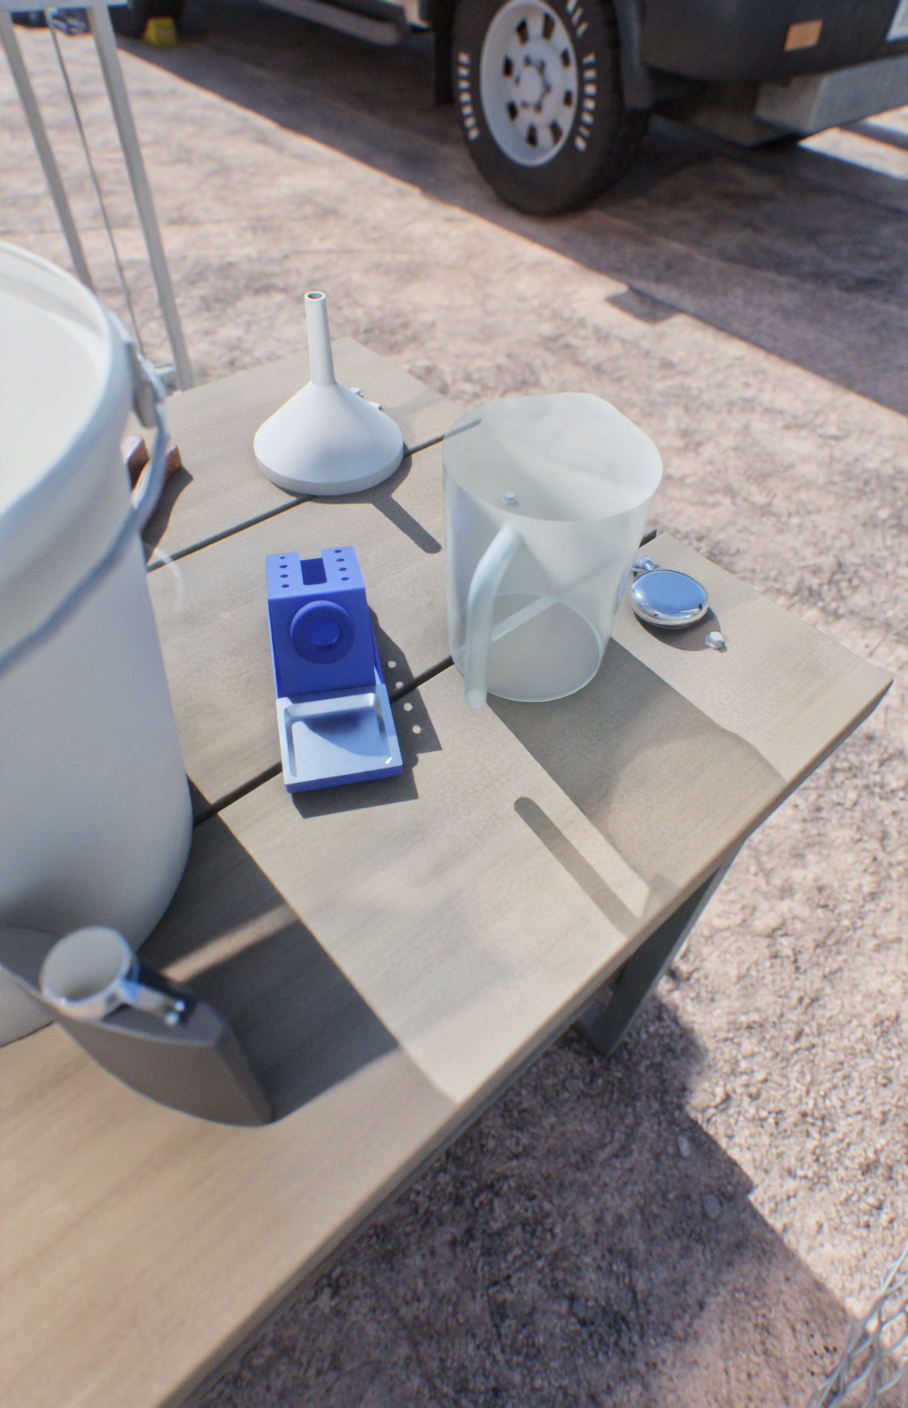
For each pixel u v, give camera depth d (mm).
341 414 612
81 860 299
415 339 2265
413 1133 337
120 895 339
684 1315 860
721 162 3517
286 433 616
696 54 2184
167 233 2660
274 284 2450
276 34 4611
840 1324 863
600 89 2474
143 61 4052
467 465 466
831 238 2985
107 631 263
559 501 505
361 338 2251
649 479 440
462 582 444
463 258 2658
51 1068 346
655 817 447
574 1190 930
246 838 424
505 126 2872
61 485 206
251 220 2773
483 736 477
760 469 1933
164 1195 318
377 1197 335
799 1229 917
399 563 574
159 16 4206
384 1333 837
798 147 3735
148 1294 298
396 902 405
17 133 3225
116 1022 253
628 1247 897
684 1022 1062
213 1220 314
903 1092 1020
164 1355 287
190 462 640
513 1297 862
